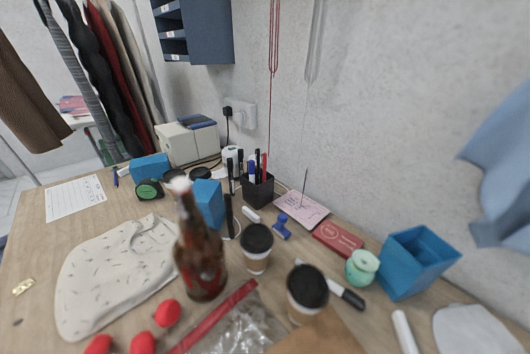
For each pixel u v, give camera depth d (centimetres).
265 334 31.4
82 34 67.7
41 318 32.9
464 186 32.8
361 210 50.0
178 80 108.2
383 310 34.5
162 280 37.9
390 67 34.4
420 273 29.5
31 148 70.2
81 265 38.9
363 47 36.3
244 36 58.0
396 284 34.7
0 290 36.7
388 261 35.9
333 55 40.9
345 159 47.9
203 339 30.8
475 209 32.9
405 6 30.1
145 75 84.5
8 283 37.8
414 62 31.7
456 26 27.1
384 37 33.4
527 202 27.4
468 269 36.9
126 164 77.1
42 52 174.5
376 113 38.8
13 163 191.2
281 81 53.9
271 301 35.6
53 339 30.6
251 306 34.6
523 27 23.3
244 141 80.1
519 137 24.5
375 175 43.7
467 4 25.7
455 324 32.6
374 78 36.8
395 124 37.1
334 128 47.0
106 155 155.5
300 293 26.8
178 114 129.7
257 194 52.0
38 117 69.3
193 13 51.7
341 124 45.3
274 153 68.1
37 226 49.9
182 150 73.1
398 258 32.9
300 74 48.5
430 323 32.9
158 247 44.5
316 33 41.8
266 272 40.2
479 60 26.7
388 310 34.5
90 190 62.7
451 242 37.4
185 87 104.6
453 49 28.1
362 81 38.6
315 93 47.4
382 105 37.5
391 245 33.8
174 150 71.0
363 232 49.4
